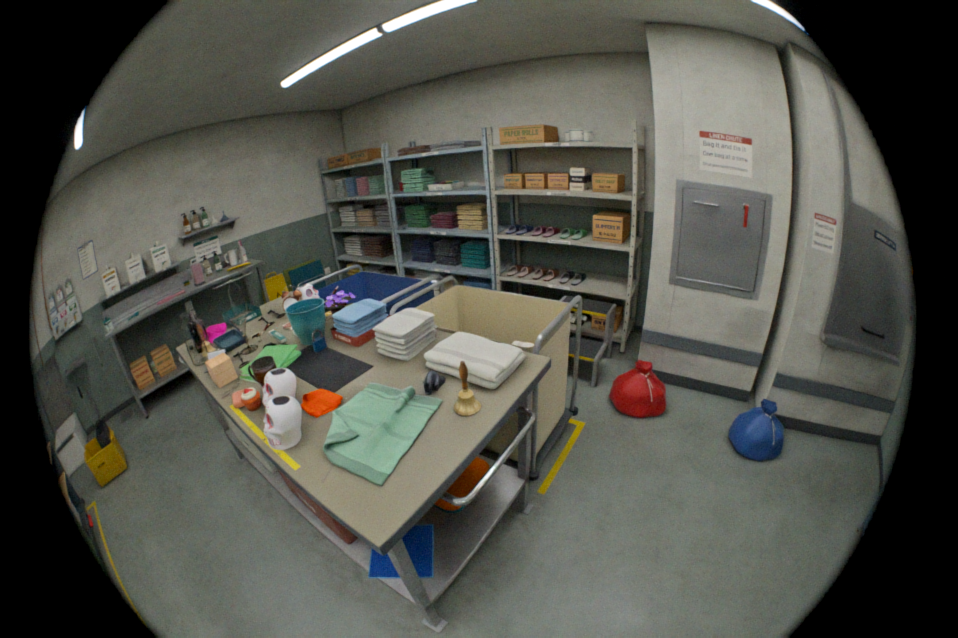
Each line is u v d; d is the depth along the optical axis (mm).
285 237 3855
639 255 2768
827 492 1145
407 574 846
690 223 1893
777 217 1538
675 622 927
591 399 2346
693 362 2221
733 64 1278
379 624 1090
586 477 1757
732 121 1470
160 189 2425
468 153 3345
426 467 856
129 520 1263
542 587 1228
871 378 1181
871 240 967
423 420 1010
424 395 1132
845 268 1176
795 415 1669
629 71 2210
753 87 1276
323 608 1132
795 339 1553
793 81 1050
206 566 1193
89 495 1241
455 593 1235
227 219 3057
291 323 1441
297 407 933
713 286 1951
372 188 3997
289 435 908
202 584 1081
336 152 4148
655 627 938
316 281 2300
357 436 959
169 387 2747
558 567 1307
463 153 3375
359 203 4492
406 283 2371
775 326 1878
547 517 1562
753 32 995
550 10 1483
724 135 1541
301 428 1003
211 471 1832
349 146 4177
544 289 3525
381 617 1122
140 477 1646
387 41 1871
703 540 1256
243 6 827
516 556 1385
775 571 921
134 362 2321
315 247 4247
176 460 1875
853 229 1056
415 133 3570
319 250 4308
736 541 1182
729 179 1640
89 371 1975
